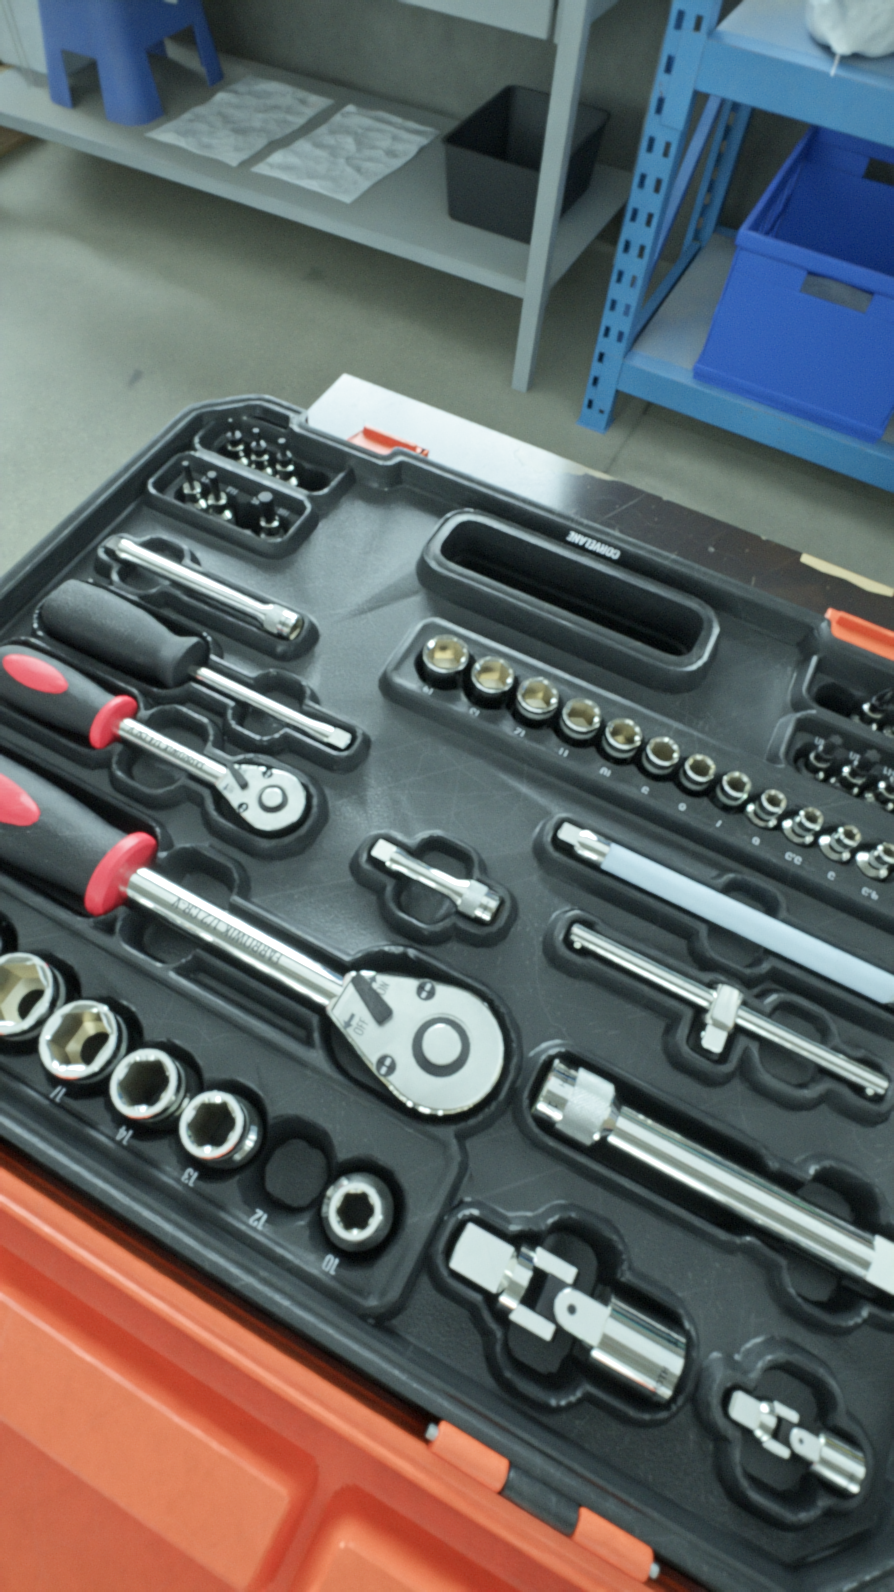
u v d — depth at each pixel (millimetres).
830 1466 209
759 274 1281
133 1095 255
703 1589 225
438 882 286
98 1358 219
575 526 376
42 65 1863
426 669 333
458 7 1195
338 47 1920
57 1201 239
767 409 1437
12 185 1996
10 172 2028
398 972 288
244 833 296
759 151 1690
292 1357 222
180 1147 252
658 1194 257
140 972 271
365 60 1915
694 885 290
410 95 1931
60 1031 254
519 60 1767
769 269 1268
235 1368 233
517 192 1512
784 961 288
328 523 385
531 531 372
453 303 1824
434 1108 249
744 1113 264
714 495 1553
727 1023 265
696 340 1530
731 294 1325
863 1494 210
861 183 1490
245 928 277
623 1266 235
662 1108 263
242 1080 258
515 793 319
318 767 320
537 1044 272
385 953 278
